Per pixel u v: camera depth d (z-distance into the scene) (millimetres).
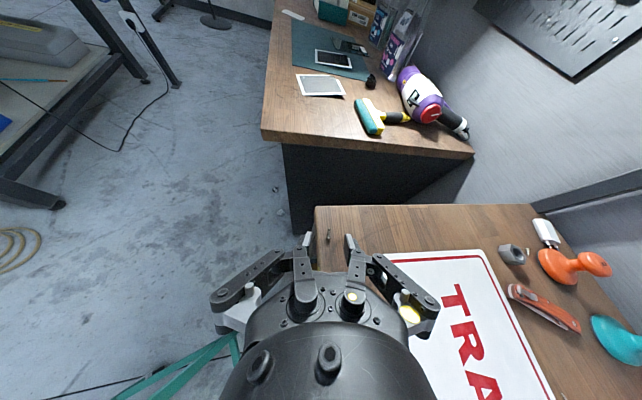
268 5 2202
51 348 645
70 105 902
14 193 704
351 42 616
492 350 180
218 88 1568
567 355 200
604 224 279
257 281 97
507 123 403
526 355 187
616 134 267
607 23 265
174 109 1326
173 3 2049
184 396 671
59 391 605
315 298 74
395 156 430
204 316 798
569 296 246
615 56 266
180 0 2074
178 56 1639
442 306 189
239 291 83
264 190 1190
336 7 626
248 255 969
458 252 232
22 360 616
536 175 357
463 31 502
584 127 296
